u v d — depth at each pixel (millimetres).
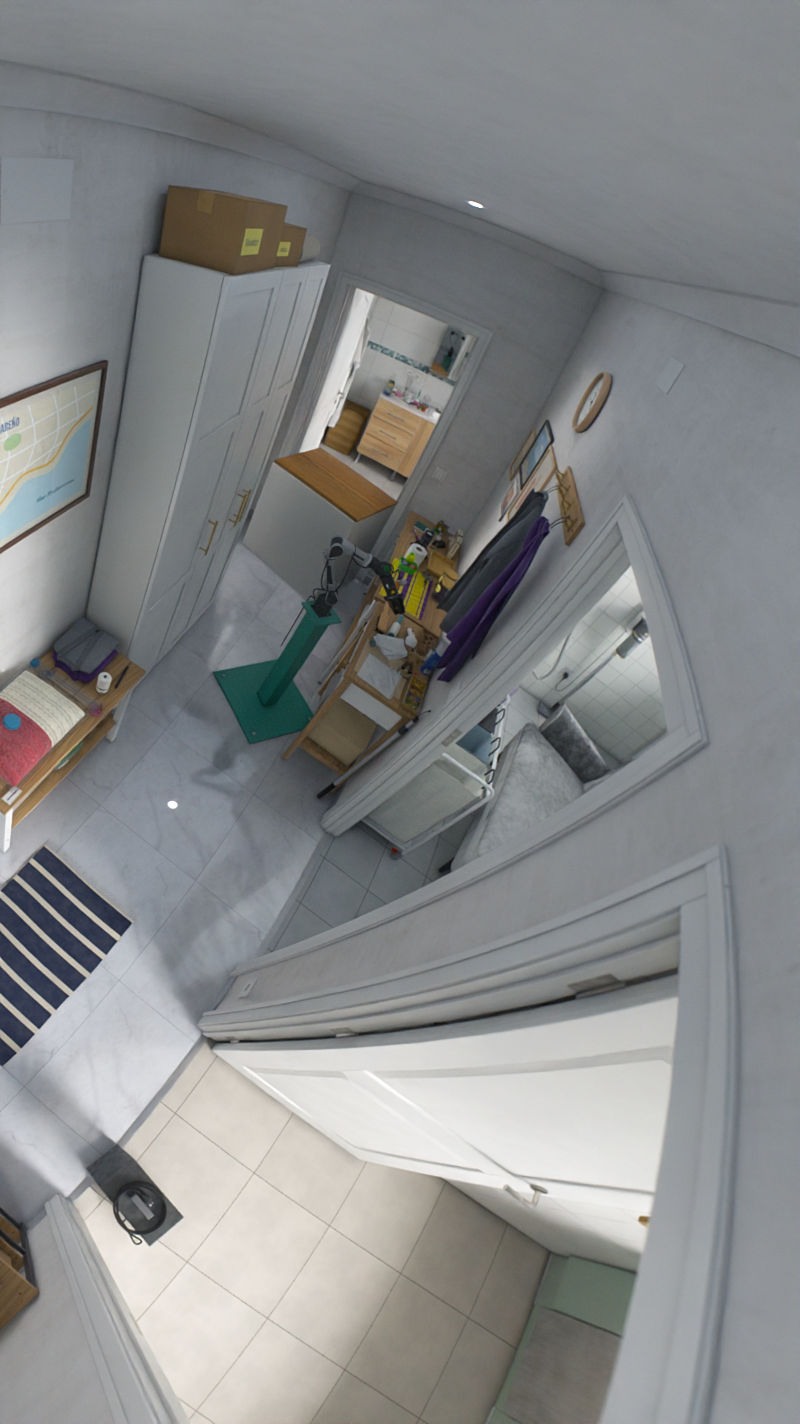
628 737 2450
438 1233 1115
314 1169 1416
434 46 248
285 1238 1242
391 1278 1038
